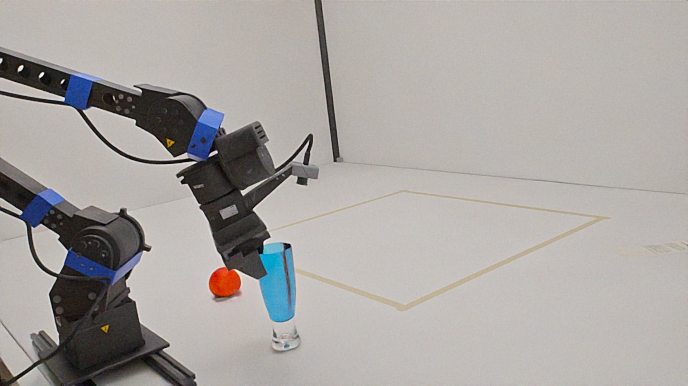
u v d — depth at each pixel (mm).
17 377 826
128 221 883
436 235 1334
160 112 779
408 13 1970
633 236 1193
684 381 705
